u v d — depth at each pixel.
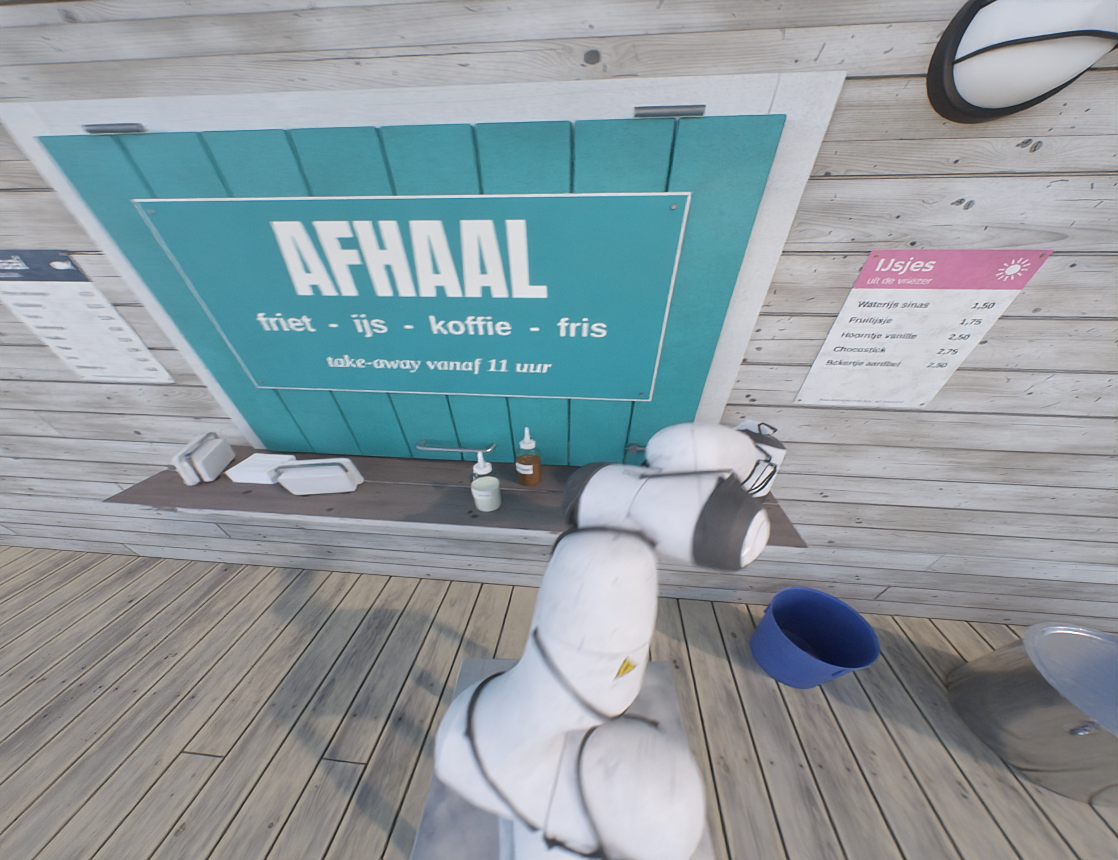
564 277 0.694
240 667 1.327
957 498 1.045
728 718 1.183
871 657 1.094
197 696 1.242
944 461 0.960
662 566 1.430
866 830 0.956
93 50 0.576
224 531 1.568
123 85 0.602
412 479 1.004
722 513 0.315
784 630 1.450
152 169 0.642
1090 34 0.417
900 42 0.496
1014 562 1.214
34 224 0.768
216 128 0.611
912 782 1.041
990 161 0.566
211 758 1.091
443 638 1.425
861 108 0.541
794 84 0.516
